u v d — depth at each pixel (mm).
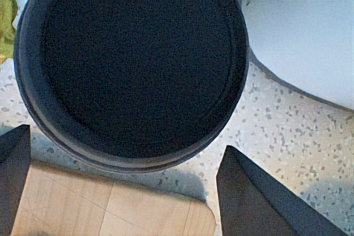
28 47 80
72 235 166
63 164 183
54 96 81
